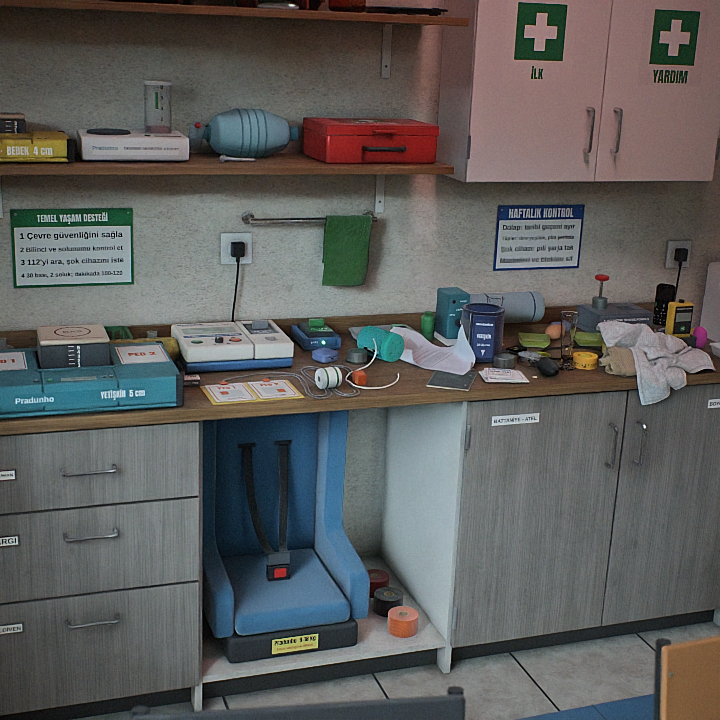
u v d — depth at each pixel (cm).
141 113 283.8
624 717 282.0
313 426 307.5
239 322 297.4
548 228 330.1
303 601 287.2
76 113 278.7
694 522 310.2
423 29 301.3
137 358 261.3
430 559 303.9
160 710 278.5
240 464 303.7
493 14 284.1
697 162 315.9
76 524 252.1
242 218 299.5
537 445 286.2
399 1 297.0
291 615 282.9
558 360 301.3
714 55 308.0
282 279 308.4
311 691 289.1
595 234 336.3
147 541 258.9
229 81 288.6
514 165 297.9
